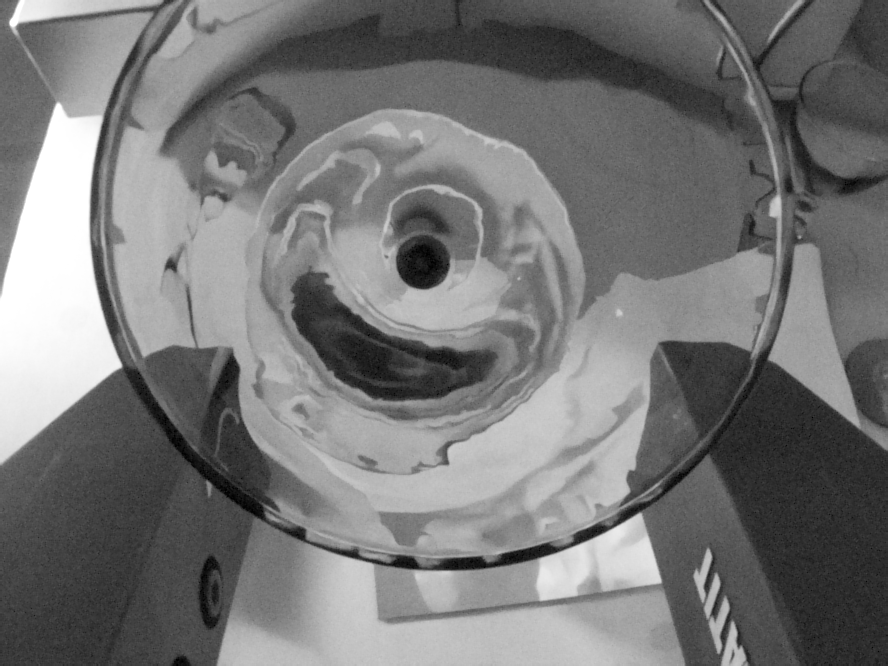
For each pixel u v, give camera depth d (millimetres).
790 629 59
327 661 384
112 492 72
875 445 81
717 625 74
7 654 55
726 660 71
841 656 57
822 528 70
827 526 70
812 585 63
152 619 66
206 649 81
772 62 494
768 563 66
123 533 67
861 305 479
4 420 430
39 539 66
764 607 64
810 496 74
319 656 385
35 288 467
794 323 468
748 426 84
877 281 487
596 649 391
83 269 473
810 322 467
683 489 88
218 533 88
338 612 395
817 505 72
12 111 1683
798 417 85
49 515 69
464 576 403
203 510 83
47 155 511
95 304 463
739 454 79
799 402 88
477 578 403
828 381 452
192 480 79
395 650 388
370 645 388
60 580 62
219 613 86
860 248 497
